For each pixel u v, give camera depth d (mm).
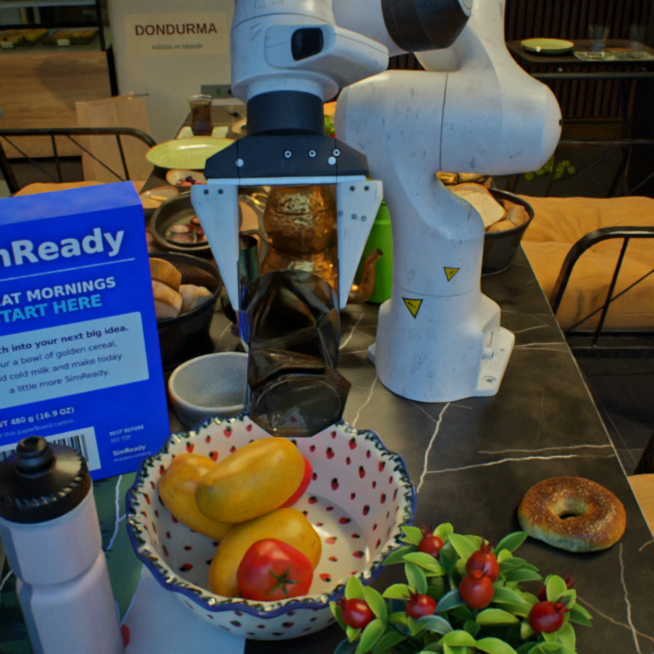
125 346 832
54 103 4036
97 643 638
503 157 873
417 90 877
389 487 775
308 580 666
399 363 1023
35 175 4030
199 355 1122
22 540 571
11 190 2579
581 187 3779
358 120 892
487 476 893
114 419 865
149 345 841
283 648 698
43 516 561
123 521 835
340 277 639
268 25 616
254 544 677
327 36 579
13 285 761
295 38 599
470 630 500
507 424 975
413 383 1016
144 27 3929
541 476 891
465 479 889
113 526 828
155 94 4085
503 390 1038
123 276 797
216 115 2197
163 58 4003
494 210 1338
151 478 770
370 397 1029
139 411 872
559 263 1932
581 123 4319
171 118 4146
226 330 1181
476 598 492
